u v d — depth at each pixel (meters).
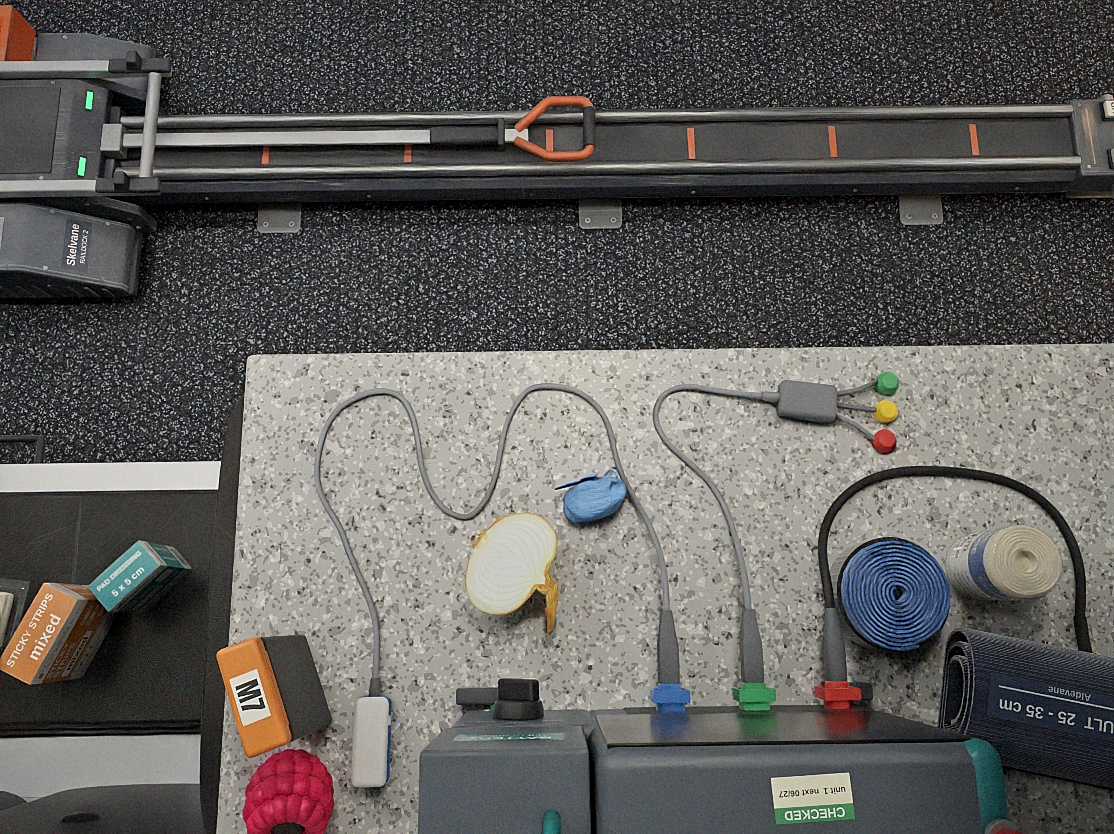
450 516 0.709
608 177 1.578
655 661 0.684
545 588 0.658
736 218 1.682
